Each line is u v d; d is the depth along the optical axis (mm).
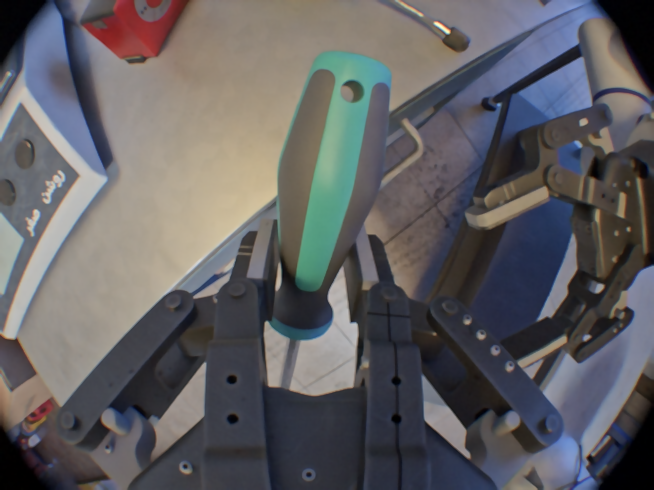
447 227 1007
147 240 174
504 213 101
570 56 397
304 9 151
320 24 152
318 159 79
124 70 158
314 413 54
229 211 170
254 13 152
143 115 163
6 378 171
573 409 290
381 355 60
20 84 84
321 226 89
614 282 90
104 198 171
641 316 267
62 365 195
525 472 294
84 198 151
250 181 167
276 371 1099
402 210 1005
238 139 164
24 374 210
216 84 160
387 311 77
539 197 96
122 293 180
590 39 154
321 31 153
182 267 175
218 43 155
